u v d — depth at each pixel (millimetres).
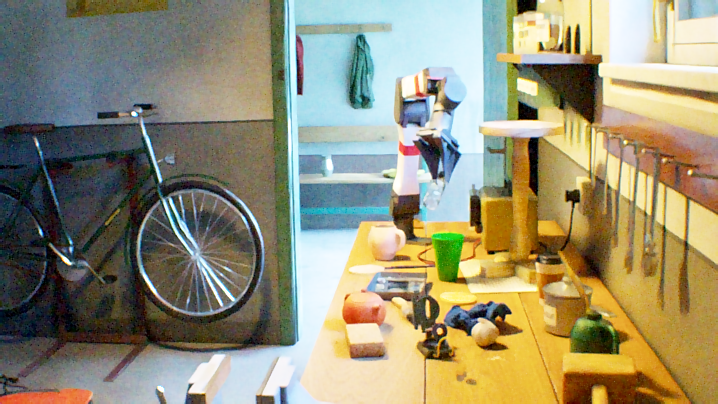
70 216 4411
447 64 7032
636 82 1666
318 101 7189
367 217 7308
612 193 1908
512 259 2085
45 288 4130
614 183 1885
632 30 1881
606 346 1400
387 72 7092
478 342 1583
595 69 2078
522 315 1773
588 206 2133
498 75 3378
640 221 1647
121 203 4013
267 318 4390
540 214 3166
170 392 3769
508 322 1730
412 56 7050
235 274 4369
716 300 1185
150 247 4392
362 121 7180
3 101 4347
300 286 4505
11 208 4440
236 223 4325
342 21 7060
